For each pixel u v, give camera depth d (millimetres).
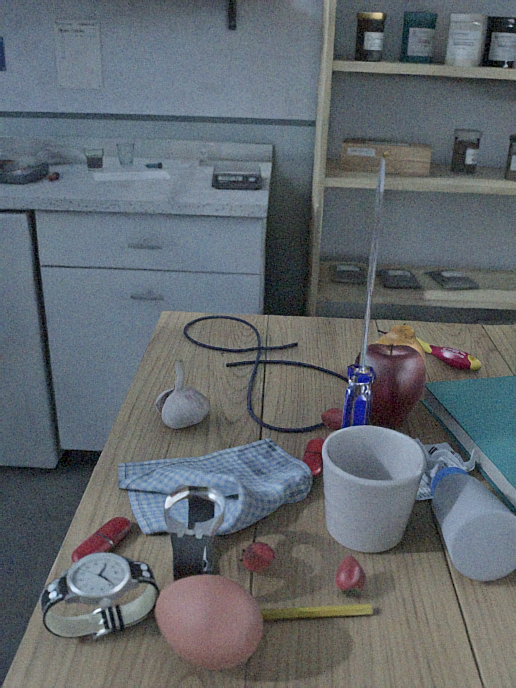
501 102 2170
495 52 1949
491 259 2396
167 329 958
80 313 1905
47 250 1829
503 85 2148
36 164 1970
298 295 2497
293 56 2151
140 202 1742
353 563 514
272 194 2342
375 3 2060
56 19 2123
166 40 2142
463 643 477
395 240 2379
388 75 2148
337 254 2408
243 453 684
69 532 570
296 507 612
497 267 2408
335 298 2127
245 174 1924
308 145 2268
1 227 1783
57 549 1846
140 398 780
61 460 2225
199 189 1870
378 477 601
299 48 2140
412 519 601
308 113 2224
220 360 875
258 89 2197
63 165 2133
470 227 2350
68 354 1961
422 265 2414
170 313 1011
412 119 2204
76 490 2085
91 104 2233
